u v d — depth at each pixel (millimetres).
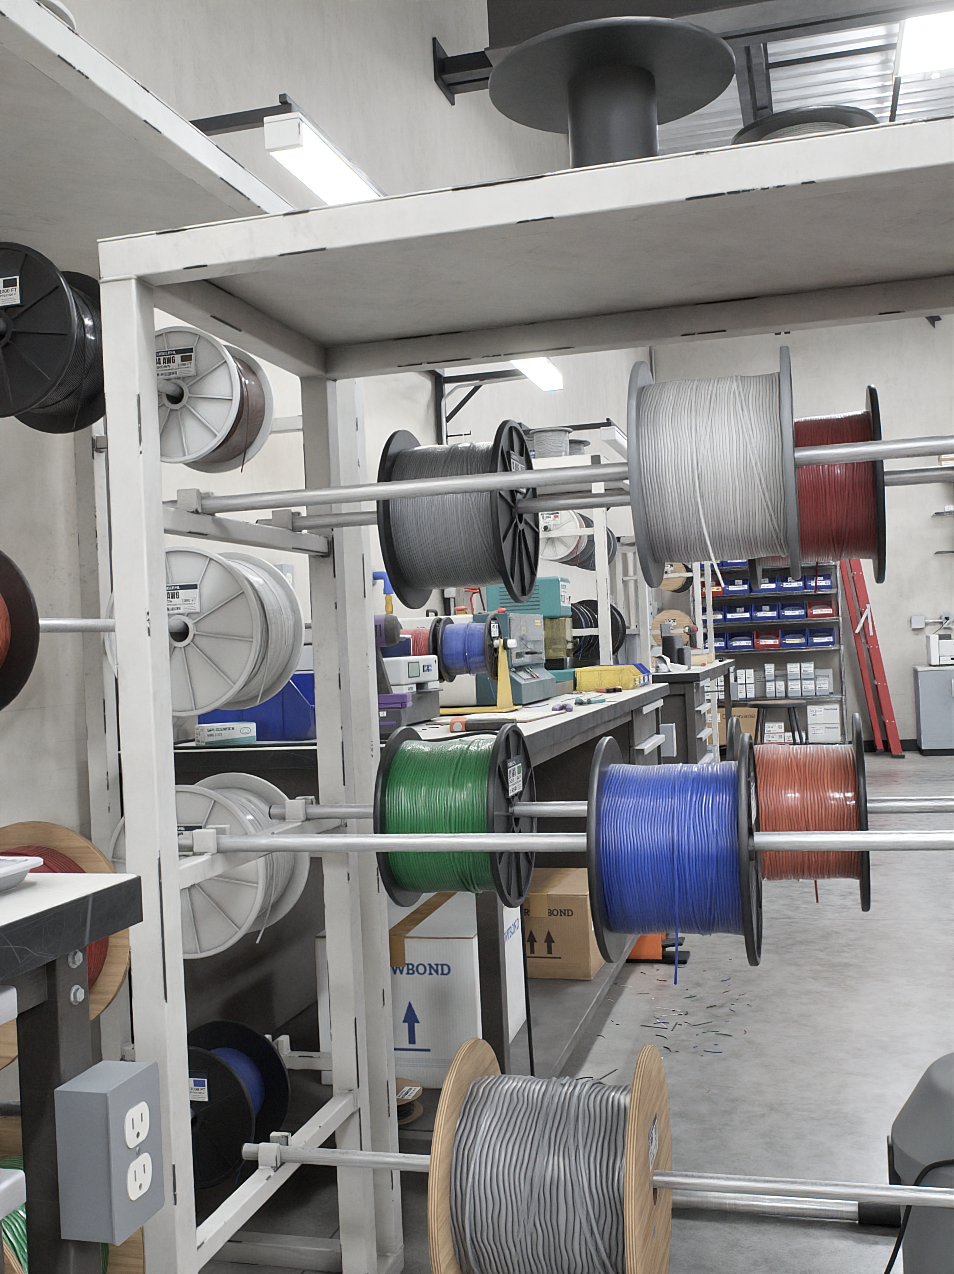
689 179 1112
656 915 1209
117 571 1266
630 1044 3280
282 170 3374
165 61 2770
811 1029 3332
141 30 2673
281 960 2926
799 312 1581
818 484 1388
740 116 7519
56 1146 934
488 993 2171
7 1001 832
